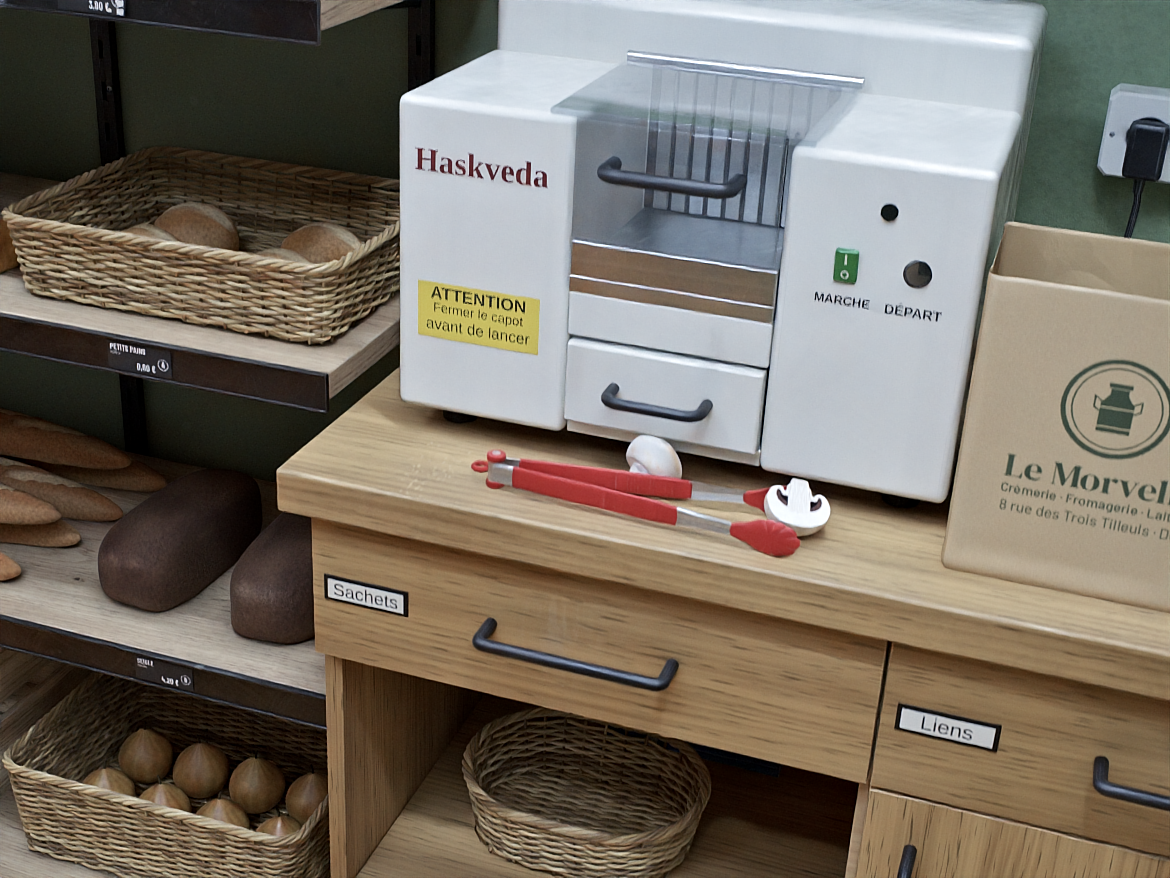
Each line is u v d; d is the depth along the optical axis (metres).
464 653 1.360
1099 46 1.532
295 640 1.689
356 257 1.501
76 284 1.567
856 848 1.333
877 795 1.280
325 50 1.789
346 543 1.355
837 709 1.260
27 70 1.929
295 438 2.017
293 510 1.334
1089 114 1.560
